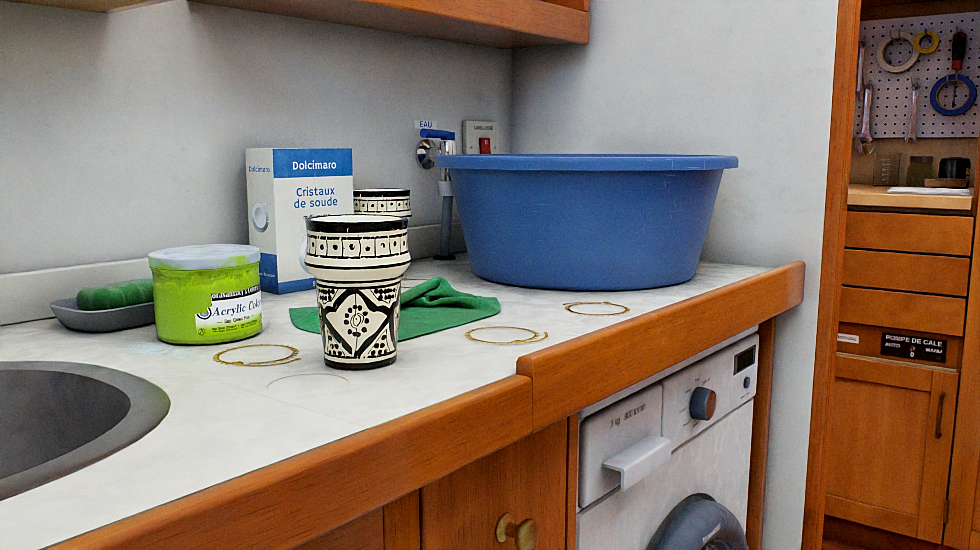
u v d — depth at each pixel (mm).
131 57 867
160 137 903
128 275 877
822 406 1208
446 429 537
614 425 821
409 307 867
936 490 1954
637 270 963
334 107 1096
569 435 737
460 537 621
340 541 521
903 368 1965
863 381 2033
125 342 717
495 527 657
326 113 1087
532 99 1380
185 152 929
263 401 552
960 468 1915
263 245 953
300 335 745
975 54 2208
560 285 967
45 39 796
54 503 393
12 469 628
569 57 1325
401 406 542
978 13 2191
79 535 362
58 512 384
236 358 664
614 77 1280
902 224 1926
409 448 510
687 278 1028
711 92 1186
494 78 1364
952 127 2265
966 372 1882
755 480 1204
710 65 1182
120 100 862
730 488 1124
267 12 991
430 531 592
